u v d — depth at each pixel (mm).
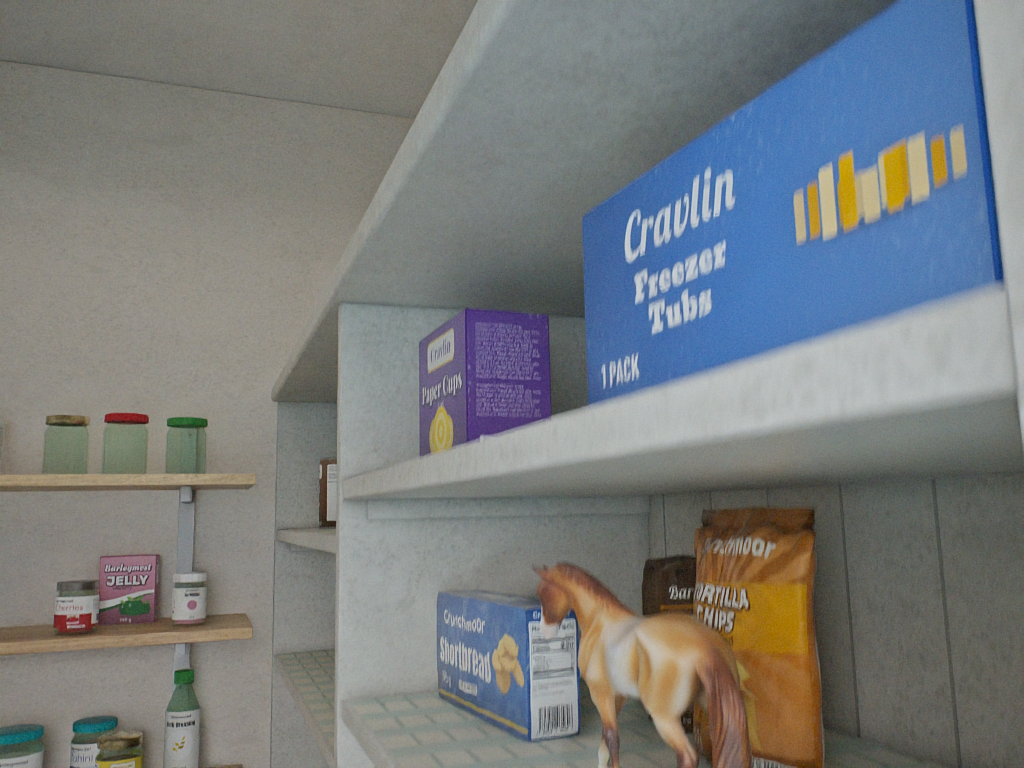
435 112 529
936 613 638
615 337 432
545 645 728
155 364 1725
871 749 670
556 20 424
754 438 258
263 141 1868
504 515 984
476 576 969
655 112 524
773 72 479
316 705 1199
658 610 740
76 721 1509
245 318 1799
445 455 542
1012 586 579
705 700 481
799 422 221
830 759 646
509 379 803
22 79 1718
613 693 551
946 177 257
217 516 1723
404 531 949
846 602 726
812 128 310
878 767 623
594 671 551
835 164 299
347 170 1924
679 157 387
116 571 1545
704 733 643
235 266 1808
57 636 1385
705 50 455
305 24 1613
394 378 970
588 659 558
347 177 1922
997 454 367
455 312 1007
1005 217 161
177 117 1812
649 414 295
